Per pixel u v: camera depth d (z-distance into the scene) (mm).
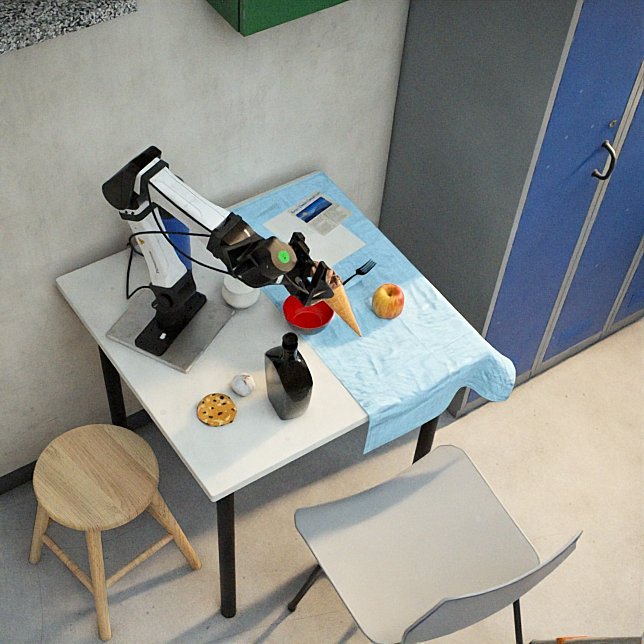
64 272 2450
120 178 1996
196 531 2918
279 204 2598
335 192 2630
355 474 3058
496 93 2348
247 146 2498
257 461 2175
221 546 2458
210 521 2938
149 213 2095
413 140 2704
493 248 2625
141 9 2048
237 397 2263
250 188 2613
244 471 2159
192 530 2919
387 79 2614
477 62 2354
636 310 3381
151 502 2553
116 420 2819
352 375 2316
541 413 3228
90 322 2351
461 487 2499
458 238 2735
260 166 2575
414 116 2652
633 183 2722
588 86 2267
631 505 3063
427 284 2478
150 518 2931
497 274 2661
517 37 2211
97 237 2429
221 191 2560
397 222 2953
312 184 2646
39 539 2715
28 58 1982
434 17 2409
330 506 2460
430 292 2464
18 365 2592
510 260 2638
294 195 2620
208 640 2741
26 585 2793
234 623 2772
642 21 2207
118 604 2780
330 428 2234
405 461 3095
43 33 1955
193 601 2800
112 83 2136
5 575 2805
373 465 3079
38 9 1971
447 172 2642
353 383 2304
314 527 2406
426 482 2511
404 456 3105
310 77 2452
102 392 2869
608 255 2953
